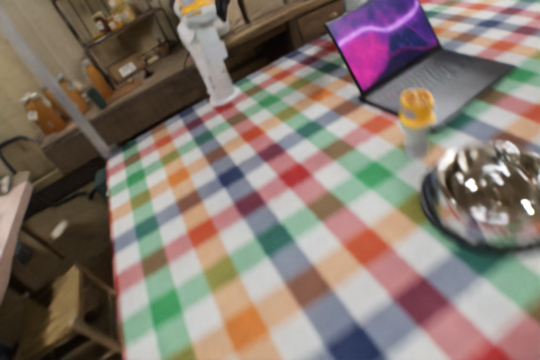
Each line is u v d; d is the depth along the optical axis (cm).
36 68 89.9
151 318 57.6
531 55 76.2
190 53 104.4
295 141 82.8
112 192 95.6
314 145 79.0
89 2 221.8
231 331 50.8
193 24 53.5
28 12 207.7
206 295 57.5
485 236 45.5
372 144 72.1
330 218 60.9
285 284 53.9
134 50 254.0
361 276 50.3
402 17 85.8
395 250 51.5
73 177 285.0
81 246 225.0
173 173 91.5
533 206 46.7
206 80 109.6
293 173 74.0
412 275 47.4
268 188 73.1
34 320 124.2
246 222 67.6
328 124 83.5
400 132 71.8
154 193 87.3
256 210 69.2
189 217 75.0
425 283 45.8
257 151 85.3
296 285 53.0
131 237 76.8
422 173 61.1
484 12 101.9
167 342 52.9
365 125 78.0
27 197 160.5
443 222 51.1
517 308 38.8
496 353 36.1
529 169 49.9
